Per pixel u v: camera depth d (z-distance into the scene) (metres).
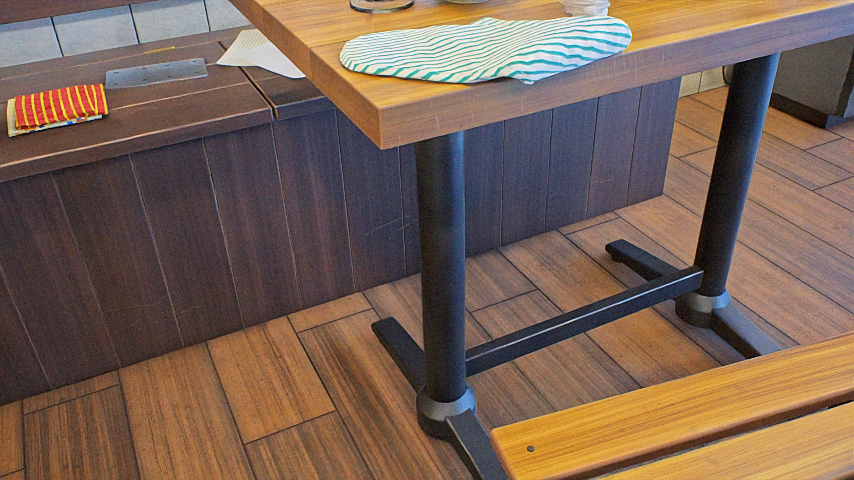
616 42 0.523
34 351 1.274
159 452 1.199
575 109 1.568
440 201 0.957
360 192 1.422
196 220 1.293
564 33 0.510
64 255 1.215
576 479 0.595
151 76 1.350
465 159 1.499
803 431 0.615
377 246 1.505
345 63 0.540
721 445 0.606
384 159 1.410
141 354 1.375
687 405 0.644
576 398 1.270
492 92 0.513
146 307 1.332
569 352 1.368
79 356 1.318
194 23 1.567
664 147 1.754
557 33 0.510
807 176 1.895
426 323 1.088
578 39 0.508
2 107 1.261
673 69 0.582
